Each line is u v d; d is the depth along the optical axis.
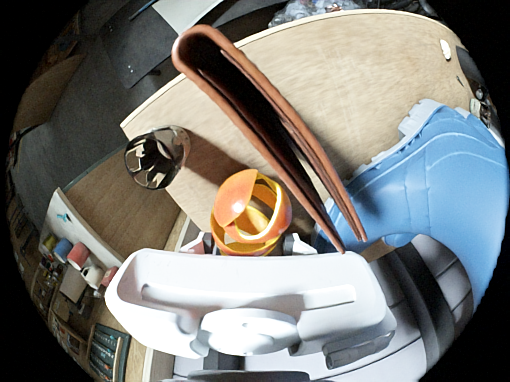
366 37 0.116
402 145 0.155
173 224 0.915
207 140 0.176
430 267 0.284
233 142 0.178
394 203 0.148
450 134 0.097
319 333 0.069
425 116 0.131
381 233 0.172
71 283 0.456
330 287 0.100
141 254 0.119
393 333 0.066
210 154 0.184
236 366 0.306
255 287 0.103
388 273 0.354
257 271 0.117
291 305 0.091
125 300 0.071
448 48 0.079
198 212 0.225
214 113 0.161
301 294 0.099
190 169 0.192
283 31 0.120
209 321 0.071
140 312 0.065
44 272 1.045
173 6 0.462
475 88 0.100
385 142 0.181
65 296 0.386
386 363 0.173
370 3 0.489
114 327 0.433
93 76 0.788
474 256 0.051
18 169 0.955
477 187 0.060
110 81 0.849
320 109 0.162
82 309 0.509
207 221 0.234
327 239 0.208
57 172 1.163
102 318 0.493
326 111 0.163
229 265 0.121
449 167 0.093
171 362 0.347
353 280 0.104
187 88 0.146
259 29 0.792
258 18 0.749
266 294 0.099
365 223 0.178
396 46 0.115
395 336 0.217
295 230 0.250
